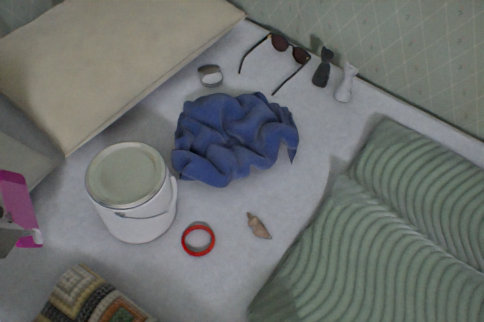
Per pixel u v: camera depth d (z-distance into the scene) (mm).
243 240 962
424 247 922
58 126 999
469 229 954
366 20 1181
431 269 908
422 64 1167
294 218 990
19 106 1063
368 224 953
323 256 917
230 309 882
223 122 1071
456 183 991
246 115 1075
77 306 831
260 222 984
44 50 1064
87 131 1017
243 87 1194
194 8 1171
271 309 860
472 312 864
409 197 993
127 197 831
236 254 944
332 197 980
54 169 1047
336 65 1359
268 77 1212
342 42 1283
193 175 982
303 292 878
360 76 1329
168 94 1176
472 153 1091
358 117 1144
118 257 934
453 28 1047
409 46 1154
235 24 1234
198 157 960
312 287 884
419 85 1219
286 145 1020
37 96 1018
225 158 987
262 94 1128
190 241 958
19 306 879
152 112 1144
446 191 989
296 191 1026
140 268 923
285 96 1177
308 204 1009
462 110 1189
